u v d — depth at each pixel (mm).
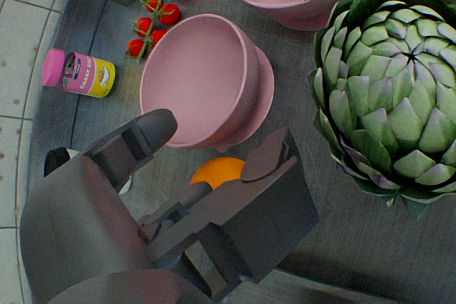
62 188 82
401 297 183
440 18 88
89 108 451
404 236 189
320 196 231
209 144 244
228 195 94
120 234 70
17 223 426
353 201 215
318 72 114
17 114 402
